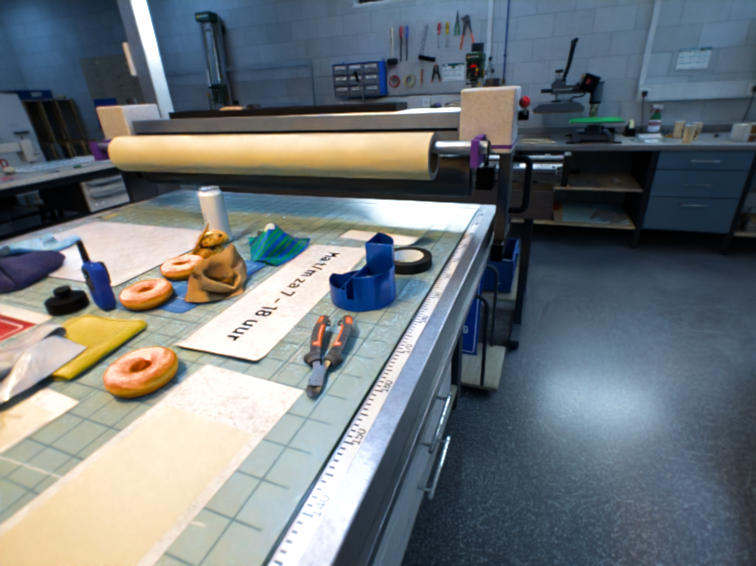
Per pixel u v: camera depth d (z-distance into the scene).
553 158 1.776
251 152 1.267
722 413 1.688
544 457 1.535
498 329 2.339
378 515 0.487
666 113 3.470
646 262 3.063
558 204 3.928
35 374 0.632
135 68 1.795
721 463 1.475
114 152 1.481
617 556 1.208
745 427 1.617
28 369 0.630
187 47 4.869
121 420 0.564
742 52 3.147
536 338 2.239
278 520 0.420
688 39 3.227
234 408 0.573
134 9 1.682
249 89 4.801
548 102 3.507
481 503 1.380
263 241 1.078
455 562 1.215
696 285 2.698
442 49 3.865
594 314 2.434
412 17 3.866
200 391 0.610
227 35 4.621
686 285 2.705
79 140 6.141
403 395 0.580
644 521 1.298
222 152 1.307
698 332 2.215
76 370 0.653
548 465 1.502
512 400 1.815
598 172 3.774
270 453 0.499
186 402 0.590
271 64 4.443
